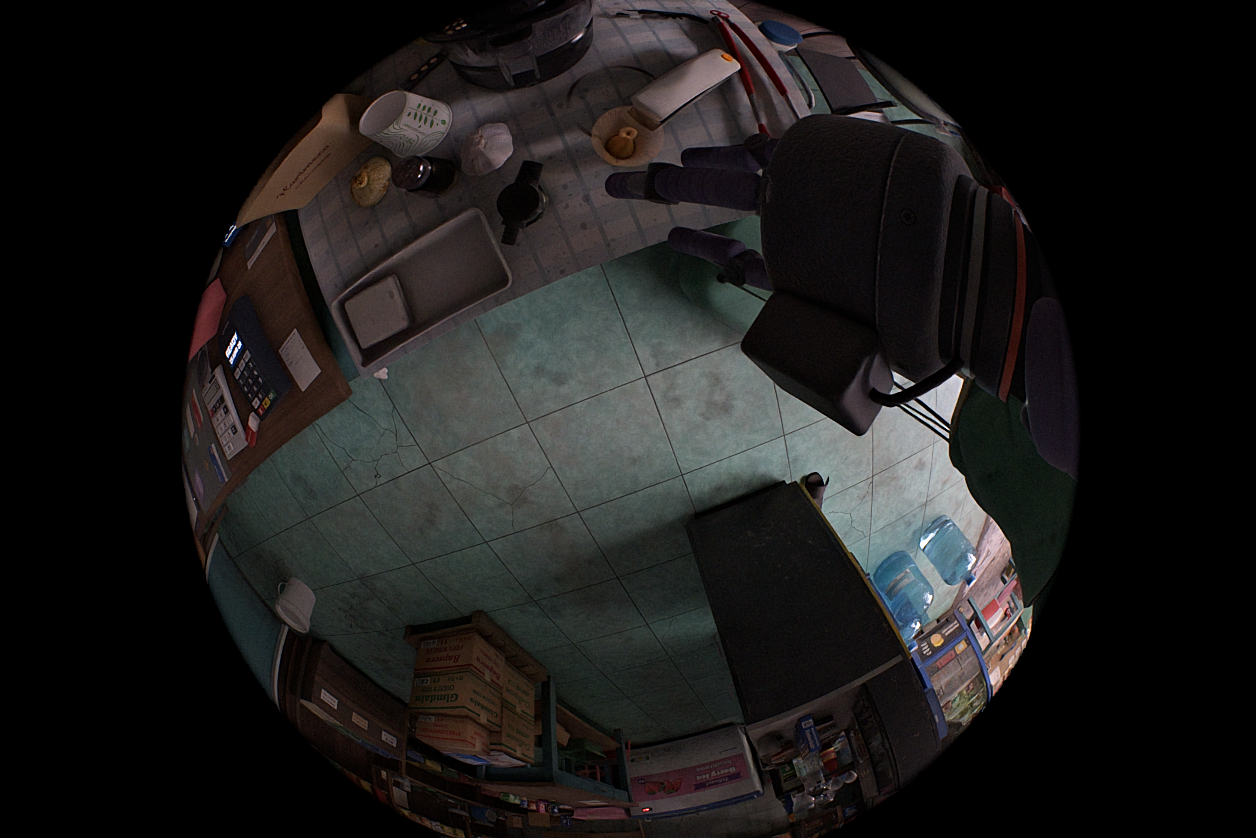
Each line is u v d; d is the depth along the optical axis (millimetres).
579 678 2112
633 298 1170
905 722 579
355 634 1826
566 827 2426
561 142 341
